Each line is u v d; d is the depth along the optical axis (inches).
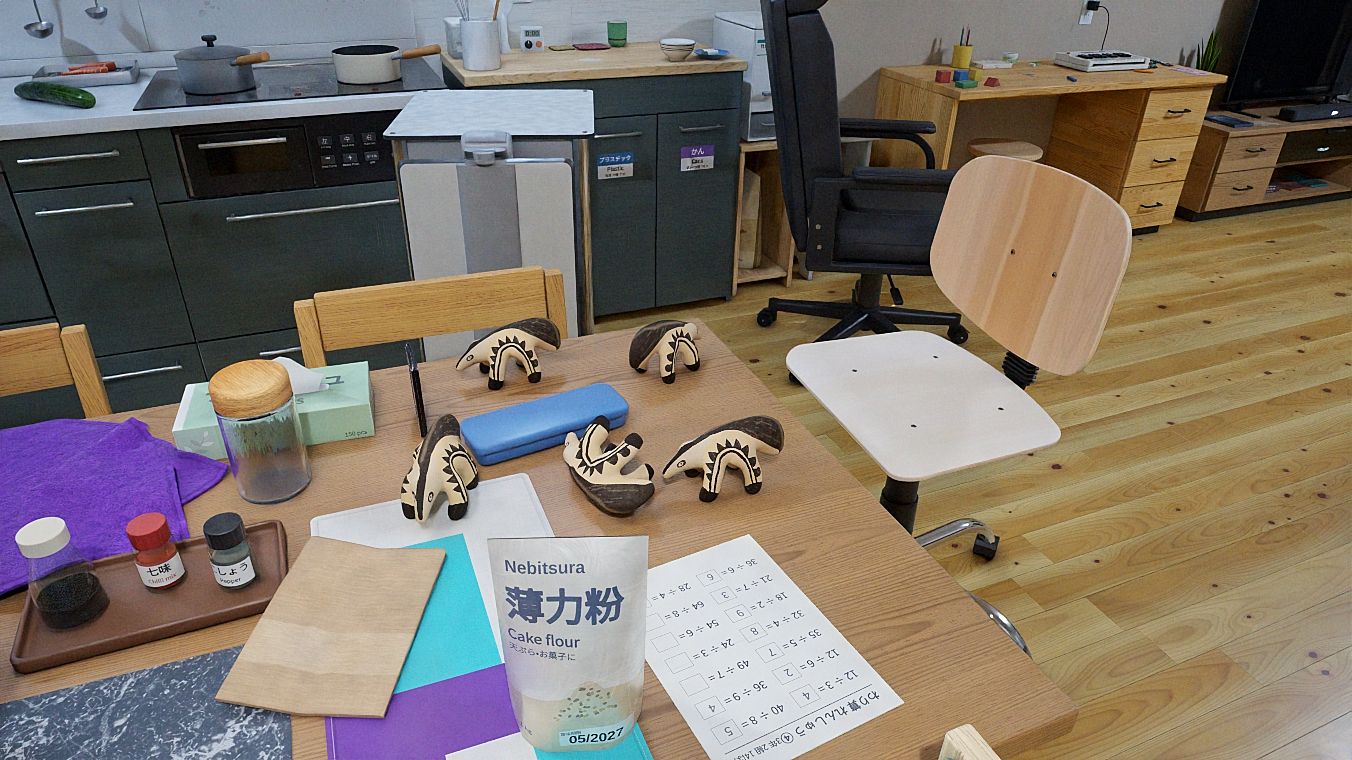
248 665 29.59
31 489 37.20
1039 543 78.88
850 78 133.21
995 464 89.73
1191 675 65.54
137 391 90.25
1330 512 83.54
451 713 28.84
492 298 53.98
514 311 54.79
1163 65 143.95
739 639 32.07
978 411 58.41
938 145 124.86
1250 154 153.84
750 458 38.77
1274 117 160.26
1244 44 153.78
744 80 113.31
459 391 47.31
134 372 87.82
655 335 47.06
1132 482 87.39
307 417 41.71
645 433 44.09
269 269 89.64
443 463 36.85
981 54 140.40
